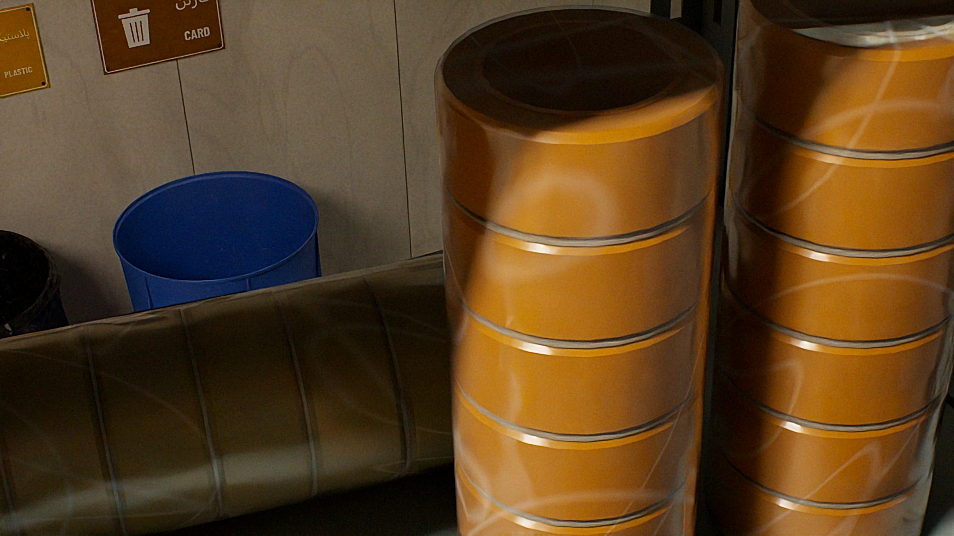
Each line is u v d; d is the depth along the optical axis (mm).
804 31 616
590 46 632
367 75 2779
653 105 568
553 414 623
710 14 995
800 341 685
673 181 573
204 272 2774
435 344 764
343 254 2958
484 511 678
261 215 2722
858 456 712
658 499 662
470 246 602
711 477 784
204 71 2638
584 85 643
